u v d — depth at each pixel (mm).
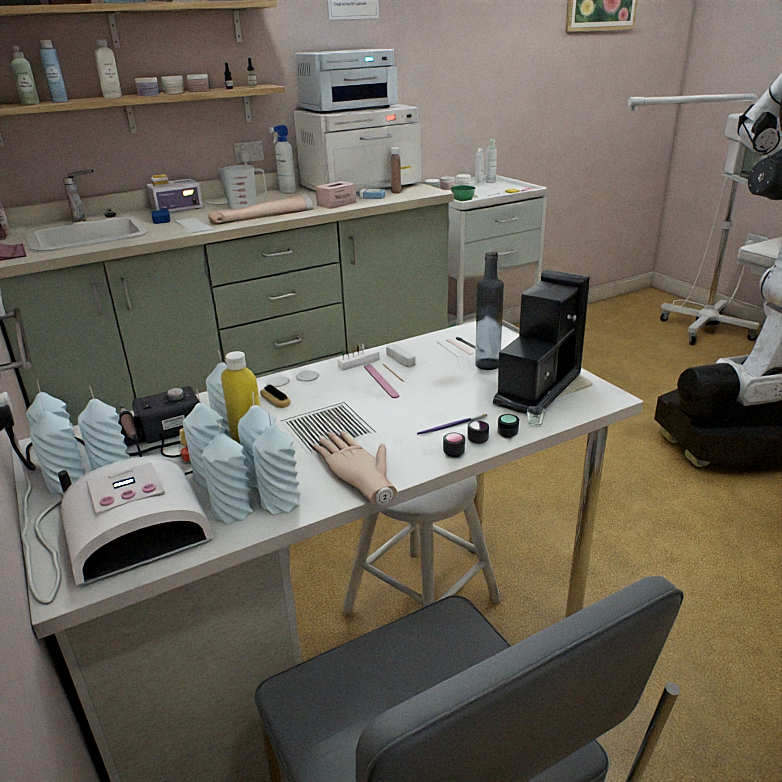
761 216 3499
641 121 3663
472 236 2886
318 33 2662
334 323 2650
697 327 3412
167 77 2359
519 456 1325
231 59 2547
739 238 3639
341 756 1088
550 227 3650
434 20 2871
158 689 1182
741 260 2793
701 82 3598
